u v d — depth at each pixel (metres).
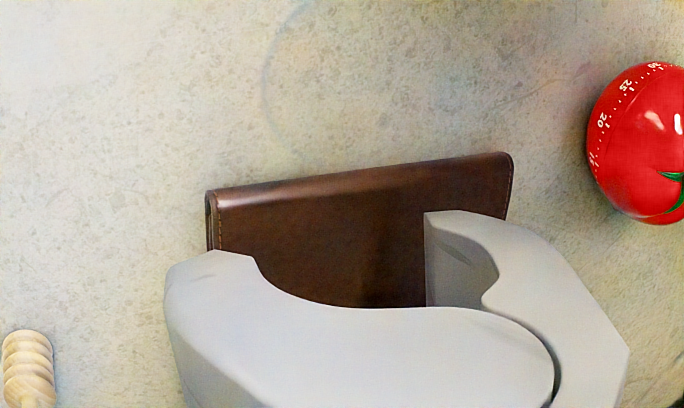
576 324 0.118
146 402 0.251
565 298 0.127
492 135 0.241
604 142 0.234
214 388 0.125
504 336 0.117
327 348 0.119
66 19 0.162
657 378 0.512
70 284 0.208
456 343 0.117
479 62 0.221
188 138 0.197
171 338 0.147
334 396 0.105
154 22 0.173
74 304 0.213
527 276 0.138
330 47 0.198
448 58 0.215
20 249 0.194
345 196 0.212
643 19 0.238
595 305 0.123
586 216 0.290
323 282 0.227
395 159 0.230
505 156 0.235
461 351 0.114
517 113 0.240
